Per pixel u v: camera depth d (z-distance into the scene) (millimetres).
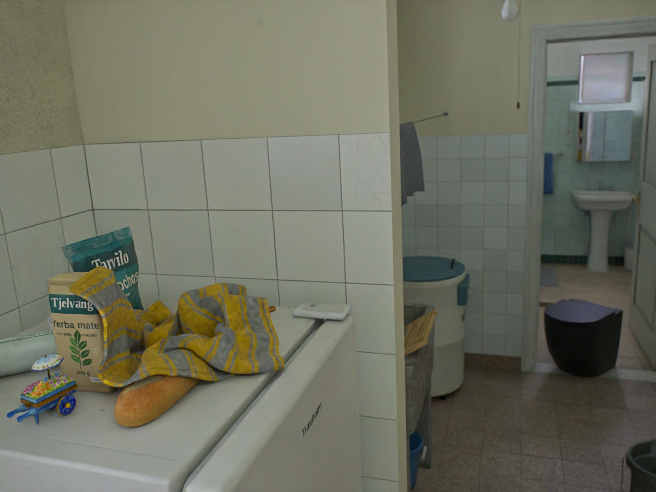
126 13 1184
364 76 1067
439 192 3814
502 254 3784
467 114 3642
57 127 1219
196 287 1292
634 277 4369
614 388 3621
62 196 1238
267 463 711
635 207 5965
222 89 1159
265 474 706
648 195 4013
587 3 3295
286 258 1205
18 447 700
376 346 1190
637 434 3123
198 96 1179
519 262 3762
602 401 3477
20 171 1129
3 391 849
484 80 3564
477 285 3884
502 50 3492
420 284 3359
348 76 1076
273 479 731
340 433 1022
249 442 694
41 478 683
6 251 1102
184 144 1215
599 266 5938
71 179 1262
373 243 1139
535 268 3736
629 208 5973
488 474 2866
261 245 1216
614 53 5752
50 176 1204
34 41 1153
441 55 3606
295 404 801
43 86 1179
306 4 1068
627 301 5090
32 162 1157
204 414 756
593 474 2818
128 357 827
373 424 1236
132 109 1233
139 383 763
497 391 3670
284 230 1192
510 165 3636
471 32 3521
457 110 3655
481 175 3705
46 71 1186
